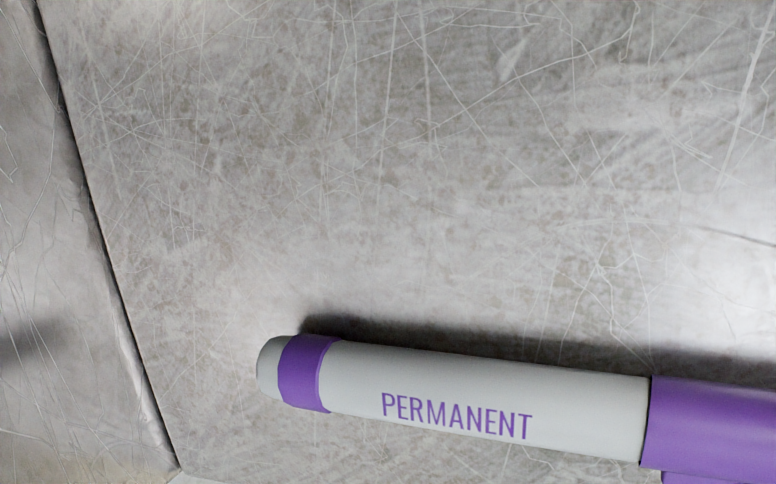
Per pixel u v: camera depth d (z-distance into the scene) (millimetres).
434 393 116
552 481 133
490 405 111
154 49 127
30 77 139
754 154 88
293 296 141
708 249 98
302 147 123
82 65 138
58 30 137
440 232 119
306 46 113
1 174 134
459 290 122
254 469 176
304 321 143
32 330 145
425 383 117
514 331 121
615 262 106
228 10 116
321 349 128
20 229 140
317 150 122
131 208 152
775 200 90
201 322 158
